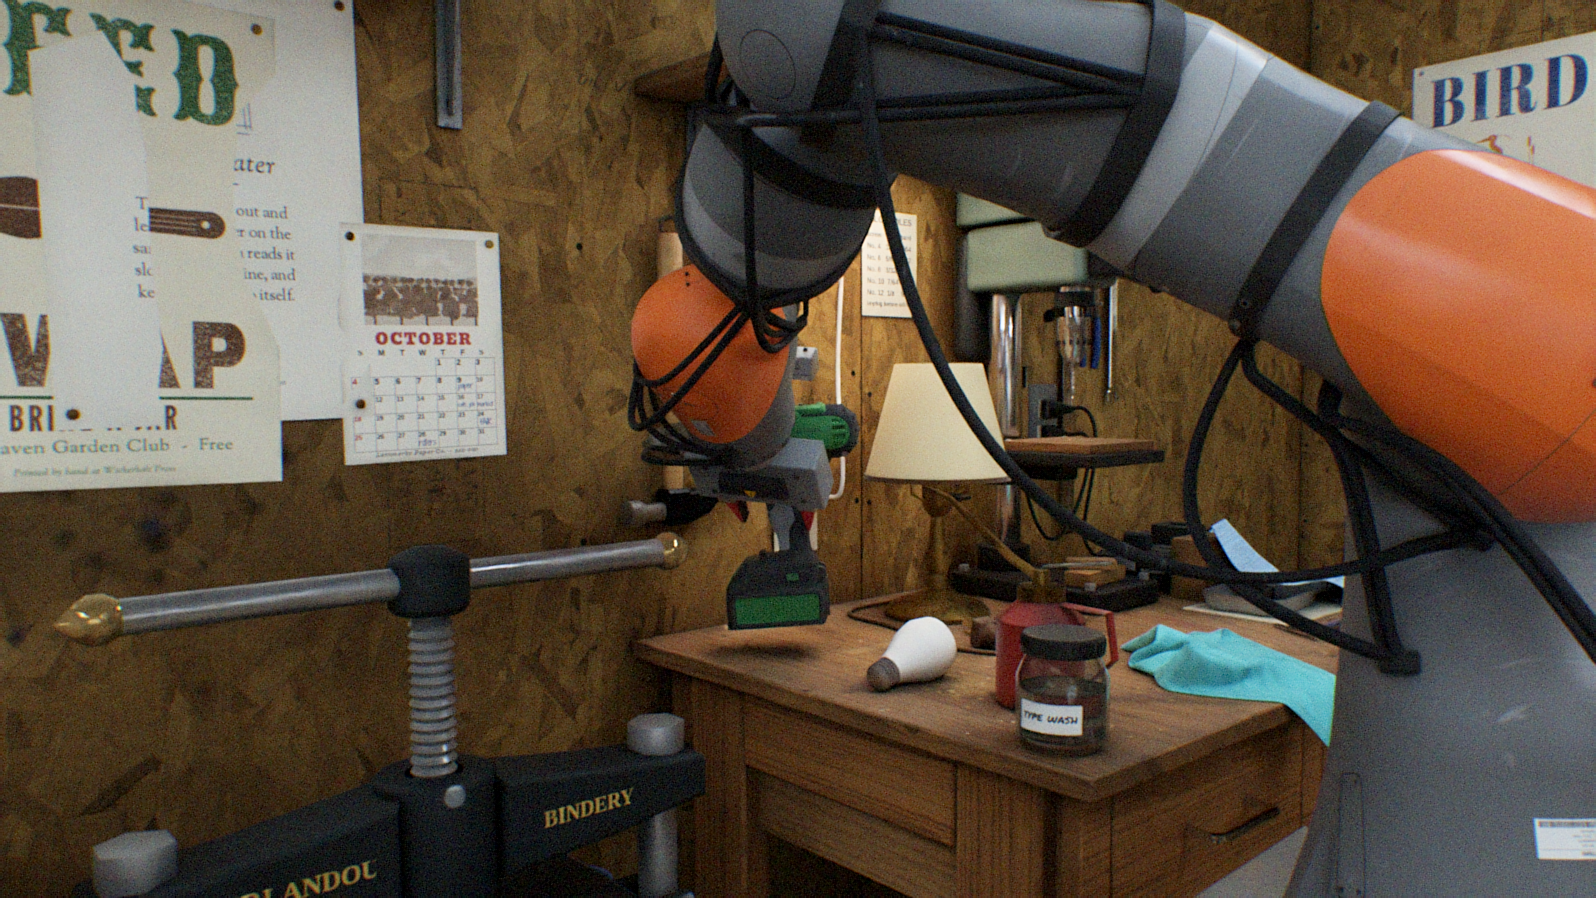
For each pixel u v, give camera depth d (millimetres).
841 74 583
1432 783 589
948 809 968
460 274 1121
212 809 995
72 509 917
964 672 1123
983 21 579
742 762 1180
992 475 1323
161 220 948
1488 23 2021
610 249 1233
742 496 1149
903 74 582
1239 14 2073
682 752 927
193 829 986
